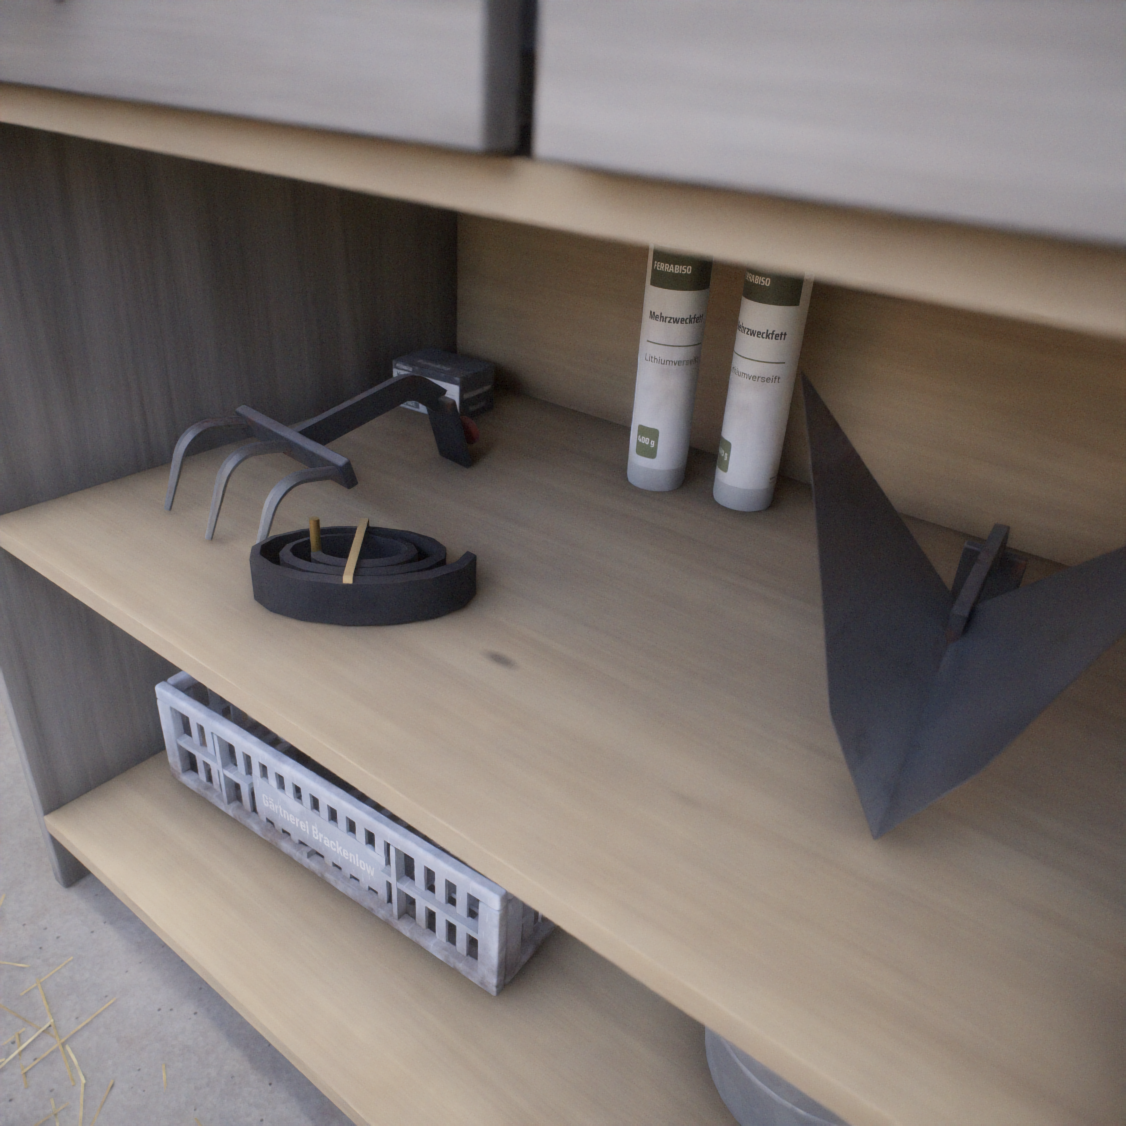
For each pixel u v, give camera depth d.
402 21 0.262
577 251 0.940
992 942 0.427
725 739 0.542
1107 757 0.547
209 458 0.851
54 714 0.835
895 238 0.220
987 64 0.180
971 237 0.210
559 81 0.238
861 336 0.794
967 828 0.490
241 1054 0.774
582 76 0.234
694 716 0.560
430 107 0.267
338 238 0.905
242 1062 0.768
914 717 0.486
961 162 0.189
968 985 0.406
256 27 0.298
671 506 0.815
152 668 0.903
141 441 0.812
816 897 0.444
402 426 0.946
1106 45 0.168
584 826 0.476
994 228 0.191
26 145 0.662
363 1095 0.651
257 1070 0.763
